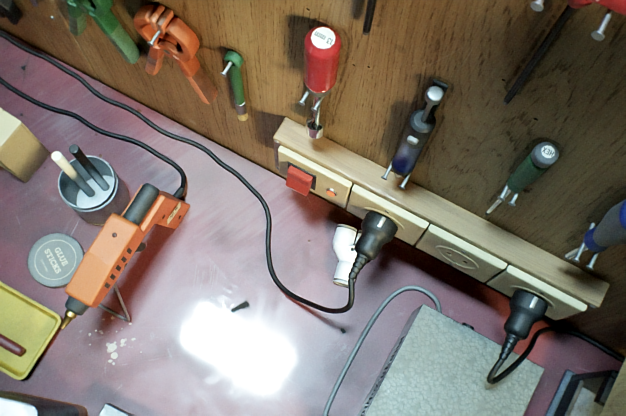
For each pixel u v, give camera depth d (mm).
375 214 802
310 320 957
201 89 794
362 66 600
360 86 635
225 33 678
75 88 1031
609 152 527
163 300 960
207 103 820
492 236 762
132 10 742
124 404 928
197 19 681
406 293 968
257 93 773
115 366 939
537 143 568
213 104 878
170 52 742
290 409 930
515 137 577
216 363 942
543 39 449
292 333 953
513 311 789
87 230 981
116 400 929
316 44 560
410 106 621
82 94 1029
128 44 808
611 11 373
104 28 770
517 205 693
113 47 876
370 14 498
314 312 960
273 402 931
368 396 914
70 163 920
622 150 516
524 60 479
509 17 447
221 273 970
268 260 968
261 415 927
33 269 956
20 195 992
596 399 815
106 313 955
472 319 961
